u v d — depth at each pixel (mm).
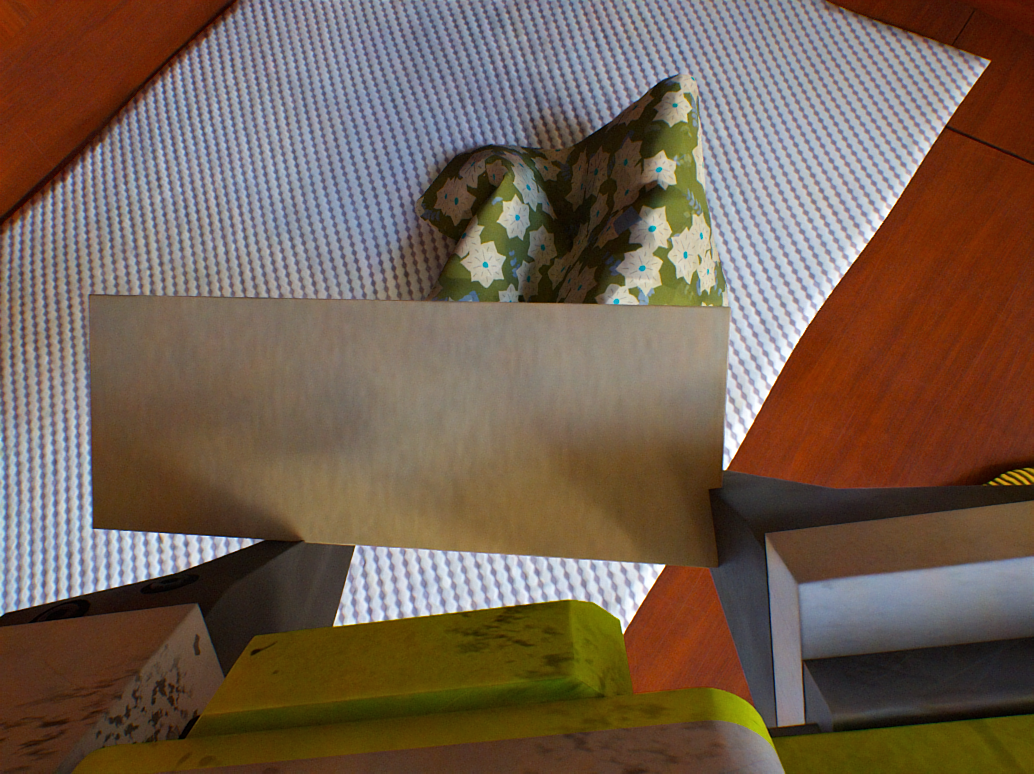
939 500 86
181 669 83
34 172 433
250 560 111
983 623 70
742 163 395
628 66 427
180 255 406
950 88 401
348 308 119
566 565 323
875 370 346
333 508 122
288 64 453
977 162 384
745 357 352
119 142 442
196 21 470
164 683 79
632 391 114
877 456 331
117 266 407
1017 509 76
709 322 112
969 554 70
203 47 465
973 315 352
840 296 362
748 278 368
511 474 117
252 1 477
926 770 59
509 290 348
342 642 54
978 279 359
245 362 122
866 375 346
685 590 317
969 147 388
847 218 376
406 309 118
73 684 75
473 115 424
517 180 349
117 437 126
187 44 471
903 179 382
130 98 458
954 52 410
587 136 411
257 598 103
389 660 51
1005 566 68
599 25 442
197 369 123
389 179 412
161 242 410
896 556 72
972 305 354
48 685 76
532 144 412
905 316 355
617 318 113
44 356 389
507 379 116
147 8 437
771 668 87
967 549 71
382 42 453
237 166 426
